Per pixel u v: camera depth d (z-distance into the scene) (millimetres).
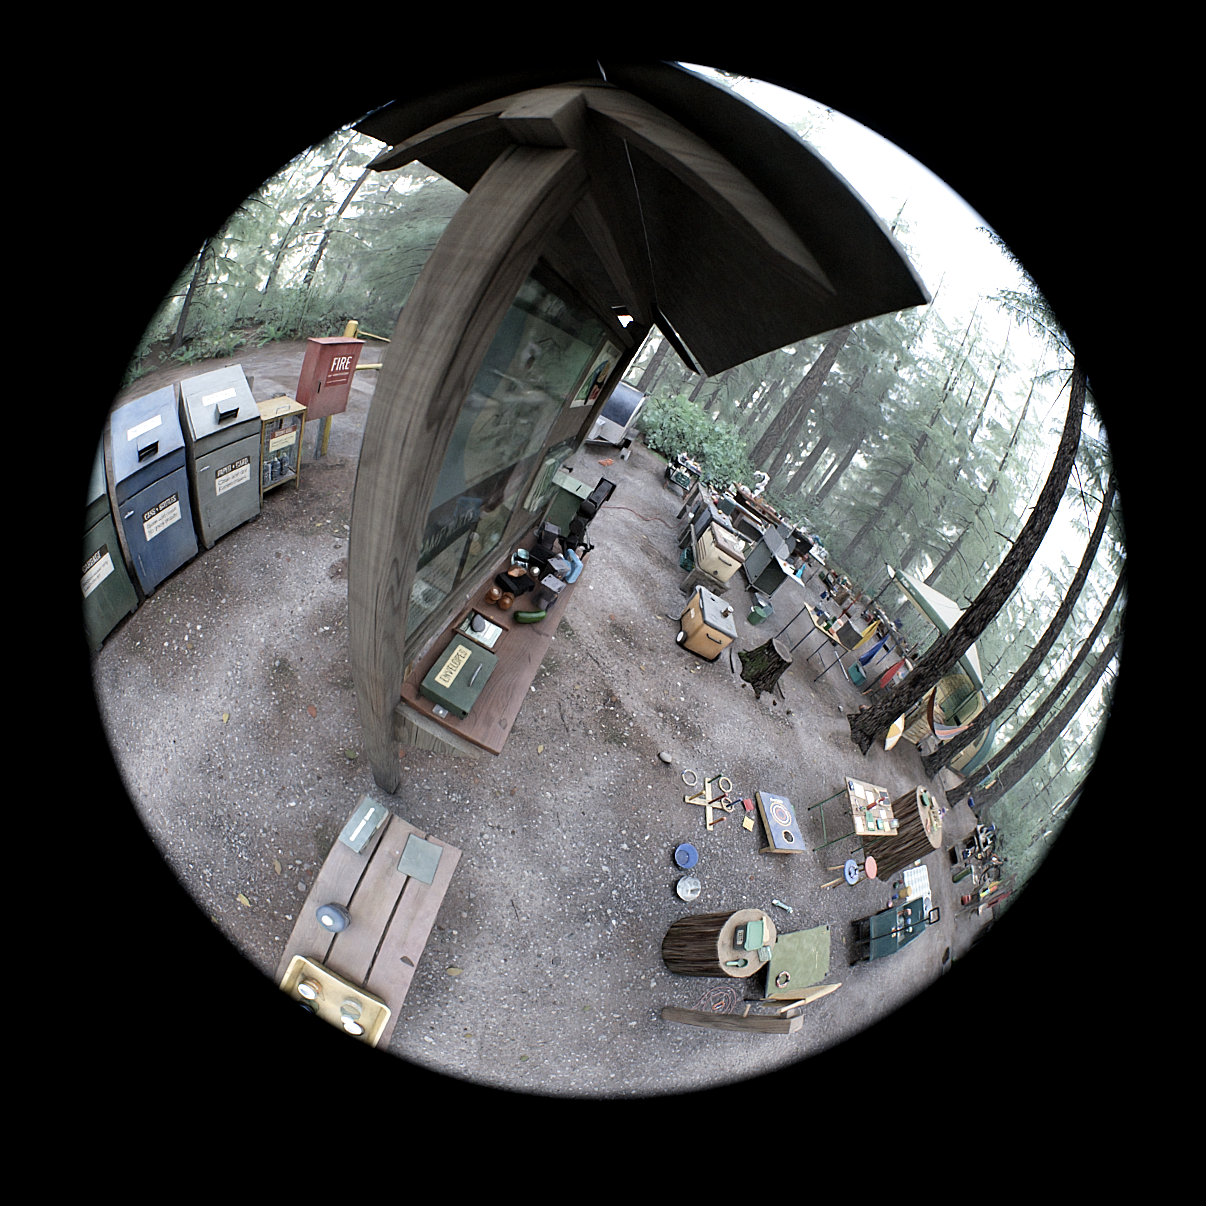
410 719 828
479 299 281
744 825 1984
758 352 610
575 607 3081
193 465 861
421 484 445
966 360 7773
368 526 440
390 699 749
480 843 1267
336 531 2214
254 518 1712
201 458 896
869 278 147
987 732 4602
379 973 311
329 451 2856
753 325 518
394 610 566
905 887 1614
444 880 764
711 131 91
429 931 565
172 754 415
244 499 1482
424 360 310
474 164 216
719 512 4879
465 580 1140
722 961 761
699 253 443
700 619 3248
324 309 6691
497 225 215
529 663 1177
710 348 1033
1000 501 8870
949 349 8434
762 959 756
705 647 3309
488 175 167
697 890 1417
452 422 426
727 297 521
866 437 17980
